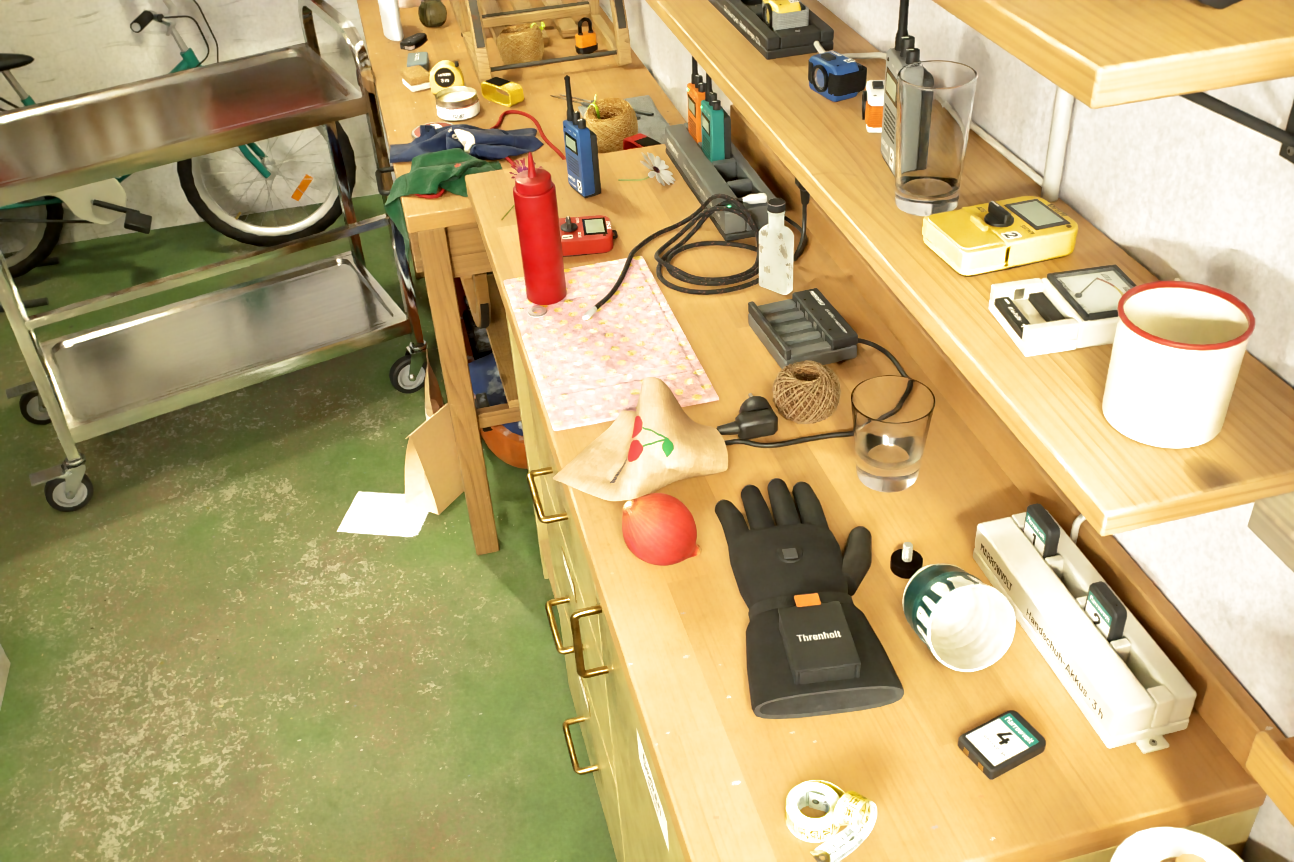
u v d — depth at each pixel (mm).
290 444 2975
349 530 2706
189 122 2630
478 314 2490
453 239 2199
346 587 2560
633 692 1126
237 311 3103
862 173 1207
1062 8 672
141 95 2776
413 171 2214
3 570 2664
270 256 2747
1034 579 1132
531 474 1650
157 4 3579
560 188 1955
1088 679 1039
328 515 2752
